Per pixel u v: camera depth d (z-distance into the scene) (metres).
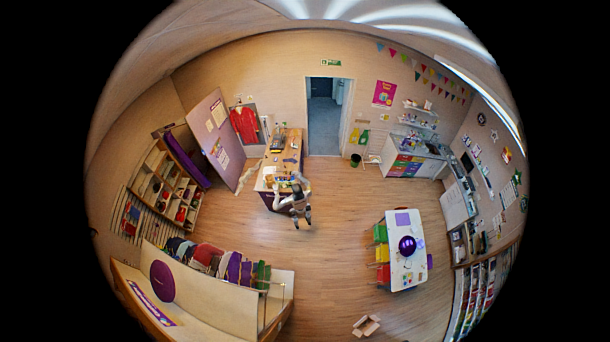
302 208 2.026
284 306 1.370
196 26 0.195
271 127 2.986
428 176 3.075
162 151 1.858
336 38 1.419
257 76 2.018
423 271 1.502
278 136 2.694
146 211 1.478
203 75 1.793
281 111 2.657
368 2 0.114
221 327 0.451
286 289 1.997
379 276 1.812
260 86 2.192
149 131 1.466
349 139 3.120
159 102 1.512
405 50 1.284
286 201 1.799
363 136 2.938
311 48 1.609
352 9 0.202
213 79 1.923
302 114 2.706
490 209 1.135
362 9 0.180
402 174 3.101
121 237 0.690
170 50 0.279
